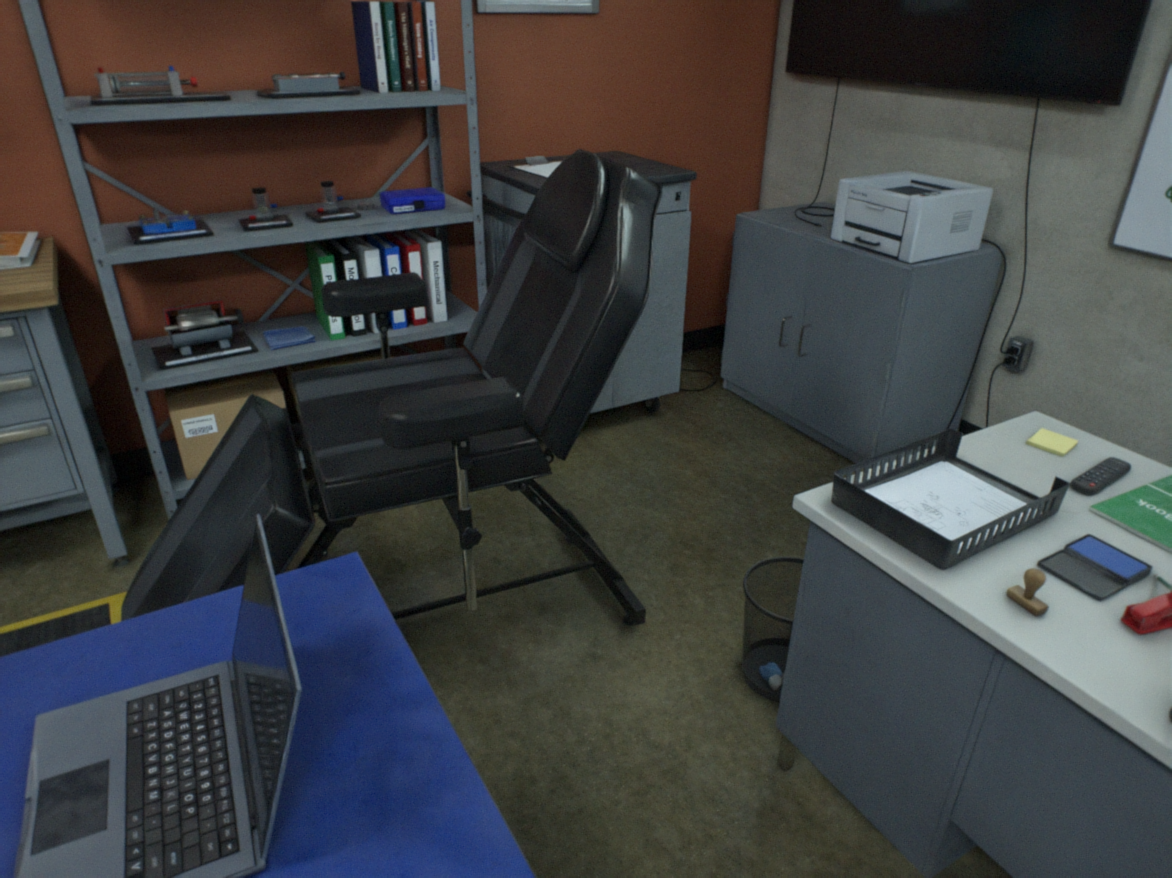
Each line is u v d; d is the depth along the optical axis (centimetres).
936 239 271.4
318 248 278.6
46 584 243.7
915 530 135.5
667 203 298.7
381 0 275.4
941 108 301.0
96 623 226.9
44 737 98.6
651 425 339.5
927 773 144.3
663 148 356.4
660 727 197.7
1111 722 107.9
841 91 338.6
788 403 333.7
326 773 96.1
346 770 96.5
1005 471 162.3
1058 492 144.5
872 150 332.1
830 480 301.5
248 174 277.1
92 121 215.2
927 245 270.4
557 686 209.3
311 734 101.2
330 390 204.1
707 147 368.0
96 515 240.8
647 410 350.2
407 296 220.0
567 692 207.5
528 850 168.7
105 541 245.3
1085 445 172.3
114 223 260.8
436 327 292.9
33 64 236.3
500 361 207.8
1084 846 119.6
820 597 158.4
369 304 216.7
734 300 348.7
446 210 281.6
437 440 154.1
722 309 414.4
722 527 273.7
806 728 172.5
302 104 239.0
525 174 288.7
